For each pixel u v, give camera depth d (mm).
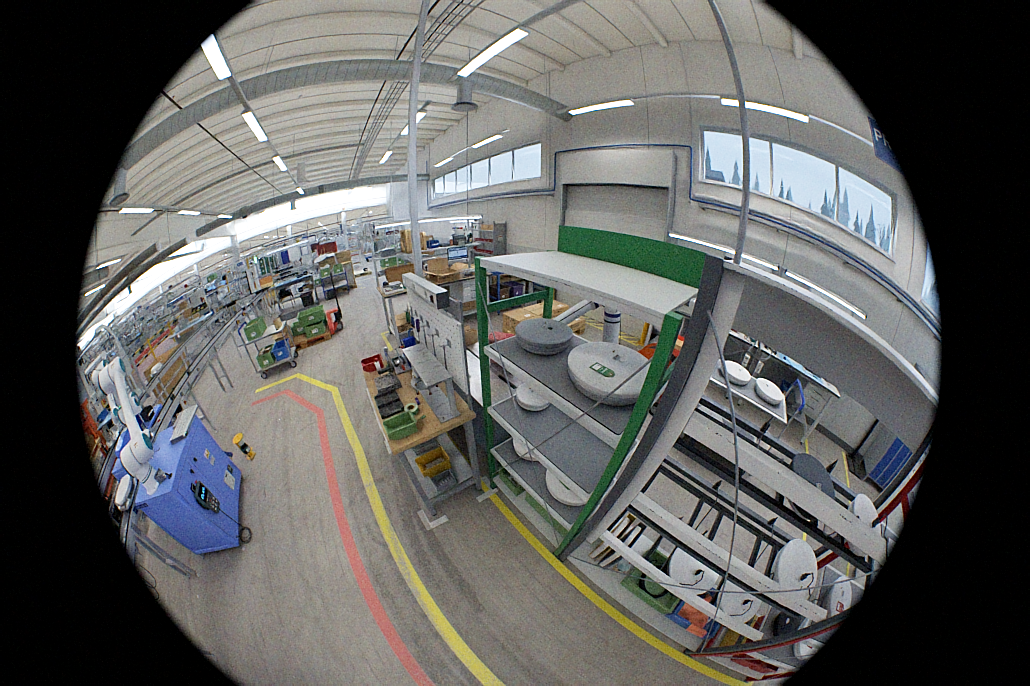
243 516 988
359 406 2537
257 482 1358
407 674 435
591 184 3890
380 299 5994
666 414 487
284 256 5278
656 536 1286
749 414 2215
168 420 717
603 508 761
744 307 580
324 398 2595
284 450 1795
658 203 3041
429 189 9265
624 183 3189
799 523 229
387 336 4096
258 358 2646
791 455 445
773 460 303
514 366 983
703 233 2687
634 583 922
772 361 2266
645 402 530
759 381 1467
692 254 658
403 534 1369
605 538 856
